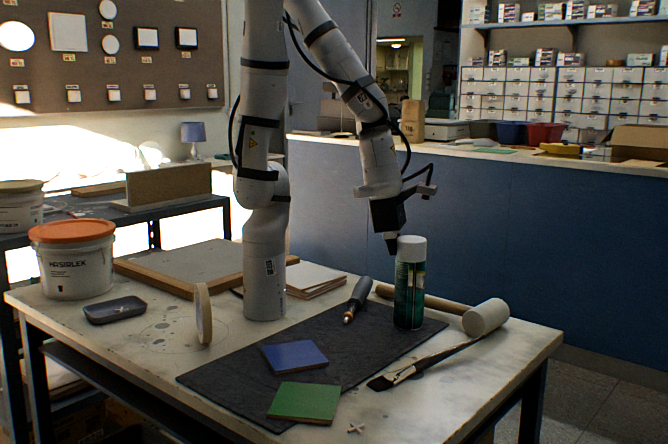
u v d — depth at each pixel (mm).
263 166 1150
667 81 3872
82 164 3910
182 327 1212
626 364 2504
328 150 3312
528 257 2675
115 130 4104
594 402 2351
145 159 4089
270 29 1085
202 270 1528
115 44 3927
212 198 1937
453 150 2803
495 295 2815
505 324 1245
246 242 1217
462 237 2871
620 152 2610
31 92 3585
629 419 2236
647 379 2461
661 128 2489
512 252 2720
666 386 2418
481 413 931
